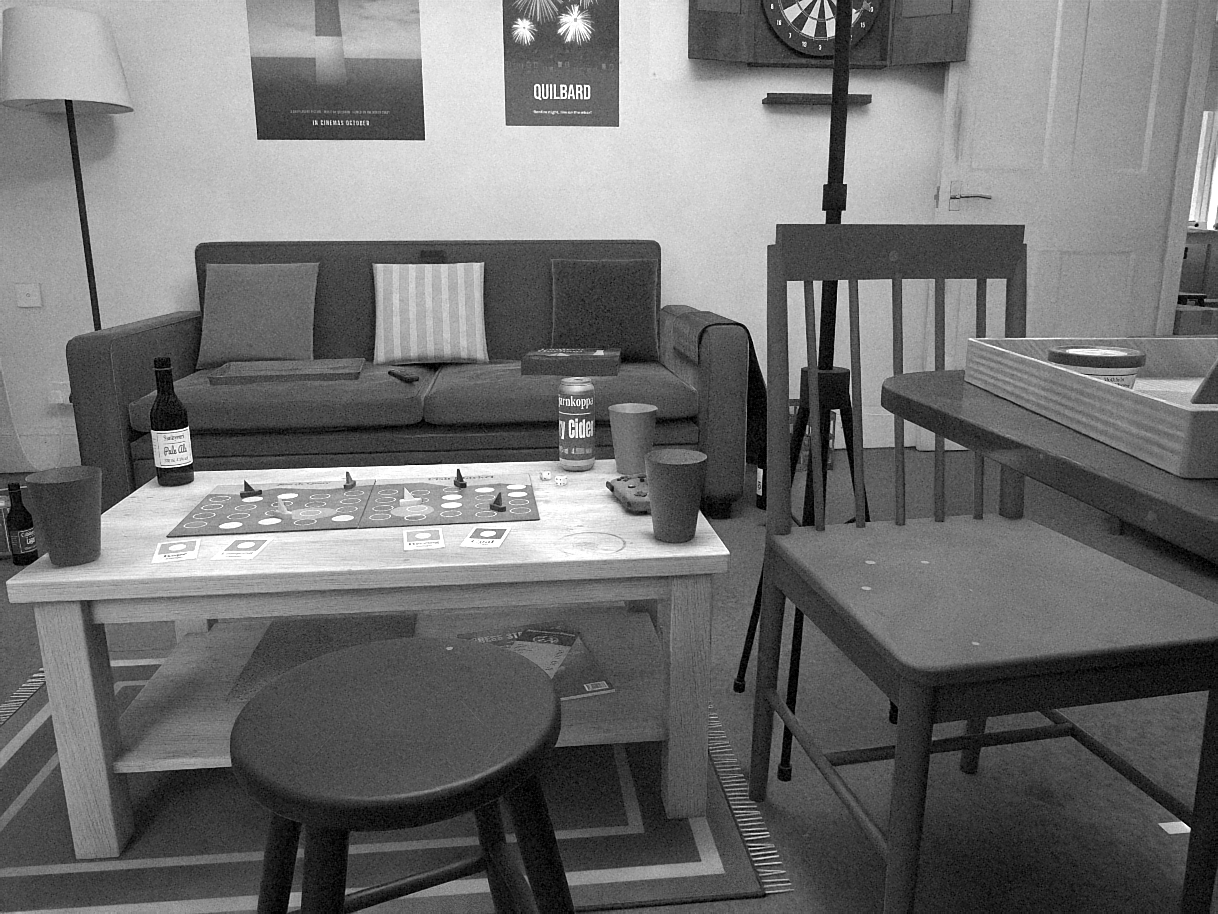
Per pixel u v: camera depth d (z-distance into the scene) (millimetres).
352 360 2962
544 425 2726
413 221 3332
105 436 2499
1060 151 3391
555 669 1514
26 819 1351
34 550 2425
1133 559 2438
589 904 1181
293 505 1453
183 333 2990
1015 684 919
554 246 3183
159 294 3294
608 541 1289
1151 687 956
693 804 1351
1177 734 1584
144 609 1209
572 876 1233
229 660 1559
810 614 1154
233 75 3151
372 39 3172
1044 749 1542
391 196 3303
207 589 1171
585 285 3078
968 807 1387
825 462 1490
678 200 3420
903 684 901
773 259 1219
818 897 1200
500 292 3188
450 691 846
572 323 3058
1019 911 1172
